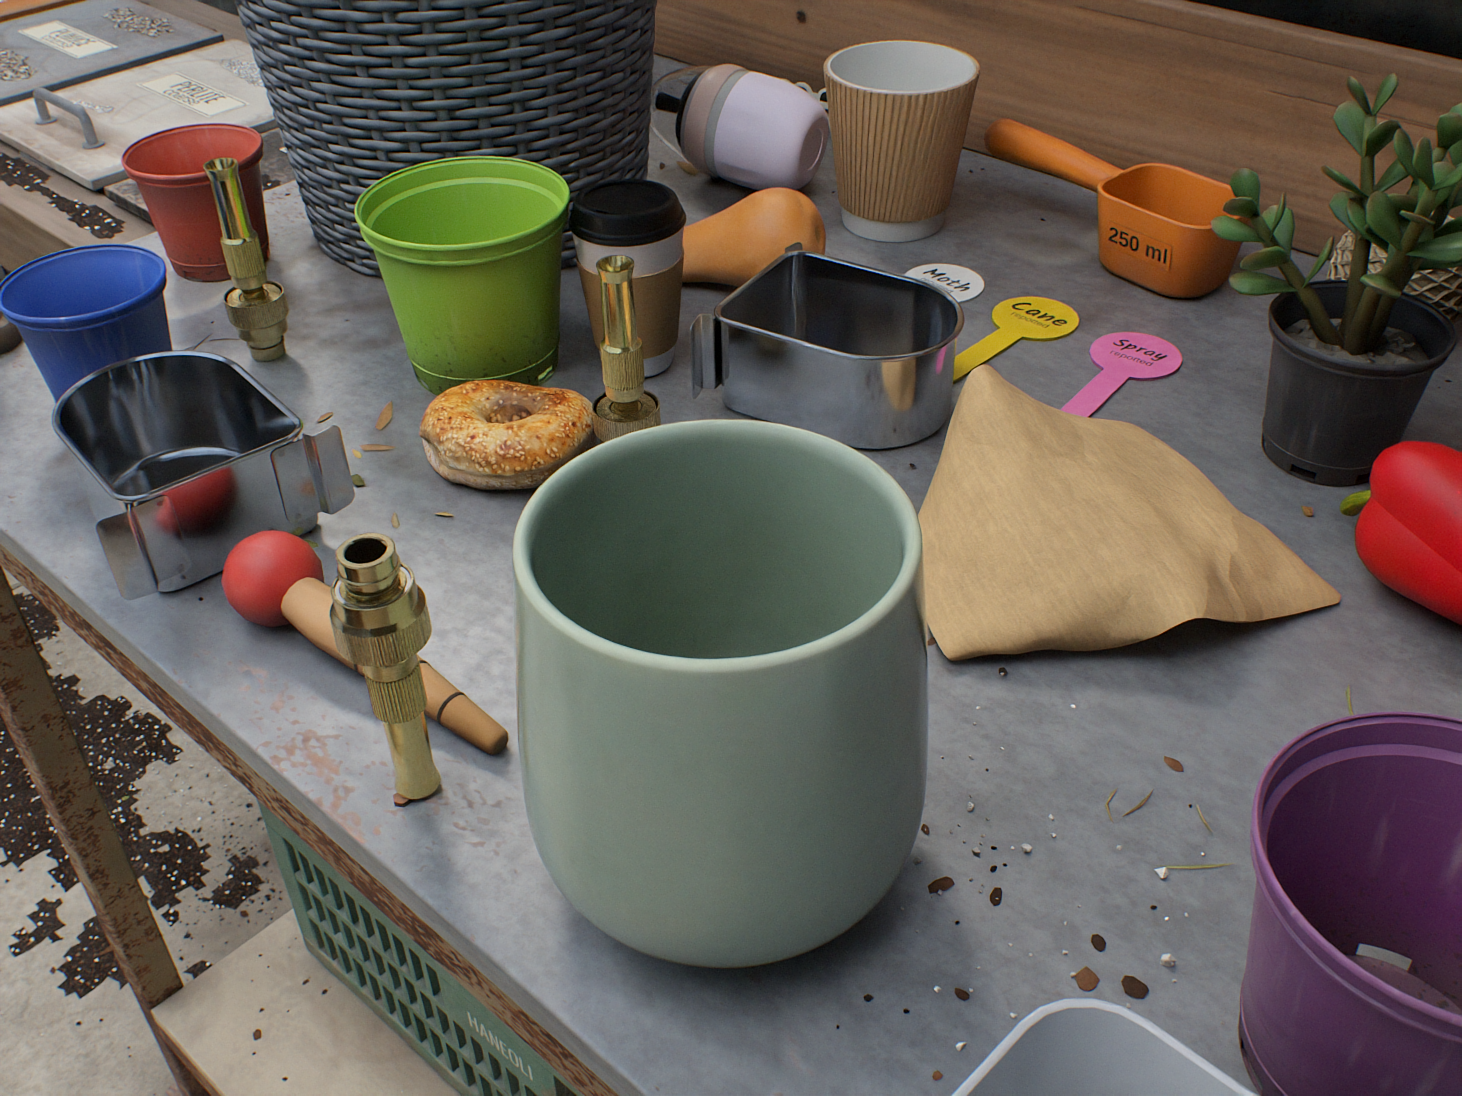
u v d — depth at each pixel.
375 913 1.104
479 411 0.766
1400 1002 0.381
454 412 0.754
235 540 0.697
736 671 0.406
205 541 0.686
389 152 0.875
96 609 0.683
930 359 0.748
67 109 1.402
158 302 0.788
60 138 1.428
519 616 0.448
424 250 0.749
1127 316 0.889
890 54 0.978
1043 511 0.651
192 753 1.792
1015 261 0.952
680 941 0.473
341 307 0.920
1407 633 0.650
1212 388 0.820
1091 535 0.641
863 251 0.968
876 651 0.427
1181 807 0.571
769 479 0.518
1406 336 0.732
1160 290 0.902
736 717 0.415
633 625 0.560
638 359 0.718
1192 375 0.832
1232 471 0.754
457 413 0.753
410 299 0.782
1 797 1.736
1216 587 0.636
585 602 0.531
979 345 0.860
